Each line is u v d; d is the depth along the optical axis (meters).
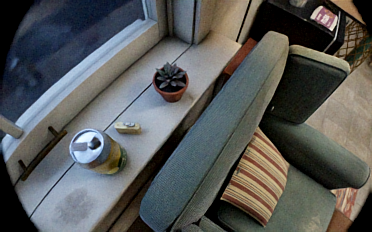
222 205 0.818
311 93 0.598
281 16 0.932
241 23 0.874
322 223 0.772
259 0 0.919
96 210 0.312
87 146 0.251
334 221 0.867
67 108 0.361
